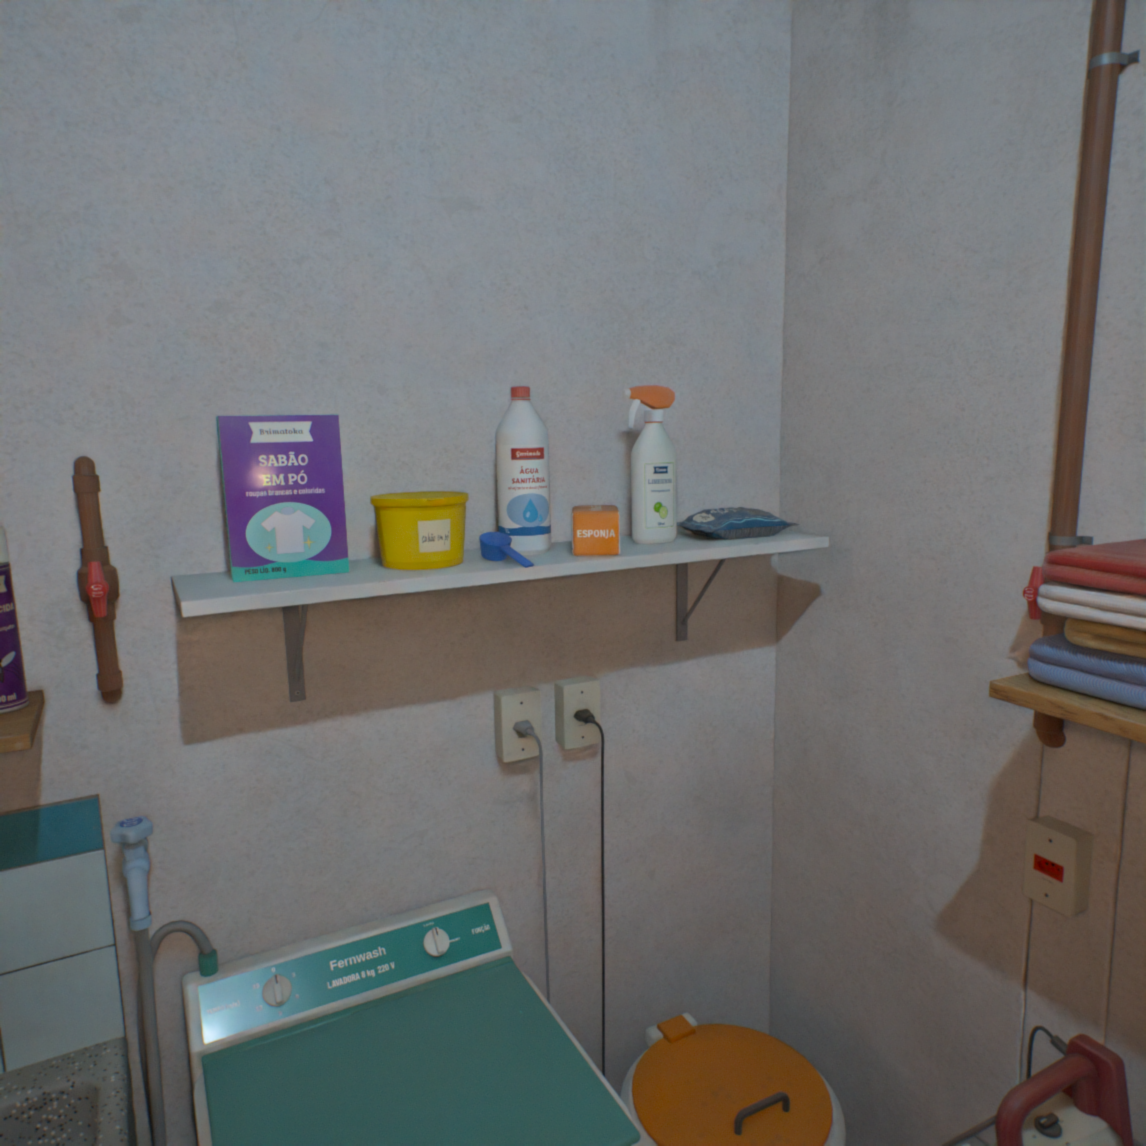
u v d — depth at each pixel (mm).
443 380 1381
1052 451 1222
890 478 1482
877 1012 1639
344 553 1228
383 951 1391
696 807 1751
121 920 1280
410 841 1473
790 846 1815
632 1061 1771
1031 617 1197
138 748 1255
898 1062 1605
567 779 1599
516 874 1579
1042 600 948
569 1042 1233
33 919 1218
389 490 1367
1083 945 1257
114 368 1172
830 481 1608
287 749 1354
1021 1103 1037
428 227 1335
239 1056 1223
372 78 1268
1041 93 1190
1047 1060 1329
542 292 1436
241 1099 1145
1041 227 1206
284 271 1251
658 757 1688
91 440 1172
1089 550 944
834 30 1499
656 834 1714
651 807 1698
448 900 1489
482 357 1405
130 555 1214
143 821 1198
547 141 1402
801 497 1681
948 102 1317
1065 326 1189
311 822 1389
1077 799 1241
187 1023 1258
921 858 1506
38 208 1109
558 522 1513
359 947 1383
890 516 1490
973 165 1289
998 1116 1045
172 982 1327
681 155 1518
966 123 1293
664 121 1493
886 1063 1632
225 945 1355
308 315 1274
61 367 1144
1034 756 1294
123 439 1189
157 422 1205
